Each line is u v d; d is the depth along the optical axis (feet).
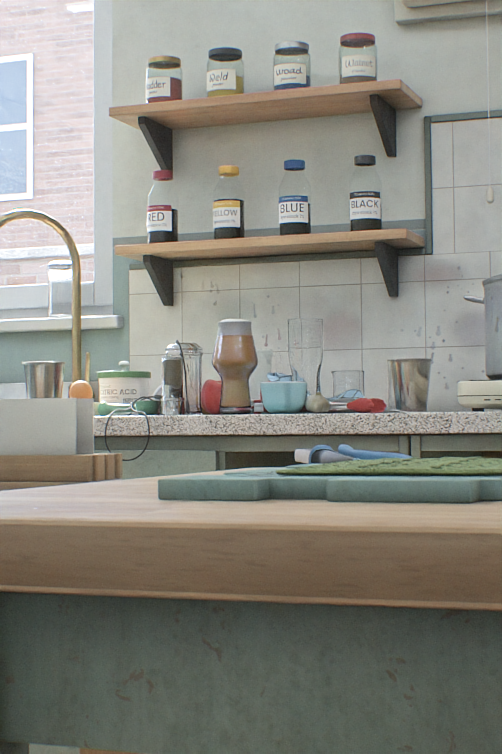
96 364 11.213
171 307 10.965
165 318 10.980
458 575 1.861
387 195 10.408
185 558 2.001
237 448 8.633
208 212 10.913
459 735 2.051
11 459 4.086
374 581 1.902
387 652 2.094
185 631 2.210
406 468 2.560
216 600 2.193
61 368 9.208
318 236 9.993
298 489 2.538
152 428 8.700
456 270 10.175
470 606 1.858
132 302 11.086
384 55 10.451
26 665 2.308
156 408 9.161
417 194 10.327
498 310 8.740
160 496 2.555
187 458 8.674
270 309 10.673
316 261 10.556
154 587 2.017
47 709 2.292
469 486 2.355
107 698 2.254
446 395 10.171
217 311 10.827
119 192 11.192
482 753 2.038
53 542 2.077
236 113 10.462
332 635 2.125
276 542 1.953
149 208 10.636
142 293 11.058
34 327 11.312
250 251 10.433
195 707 2.200
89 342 11.242
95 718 2.261
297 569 1.941
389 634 2.093
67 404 4.091
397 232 9.789
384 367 10.342
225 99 10.176
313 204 10.611
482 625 2.045
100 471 4.100
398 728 2.084
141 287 11.062
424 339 10.242
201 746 2.194
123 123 11.200
